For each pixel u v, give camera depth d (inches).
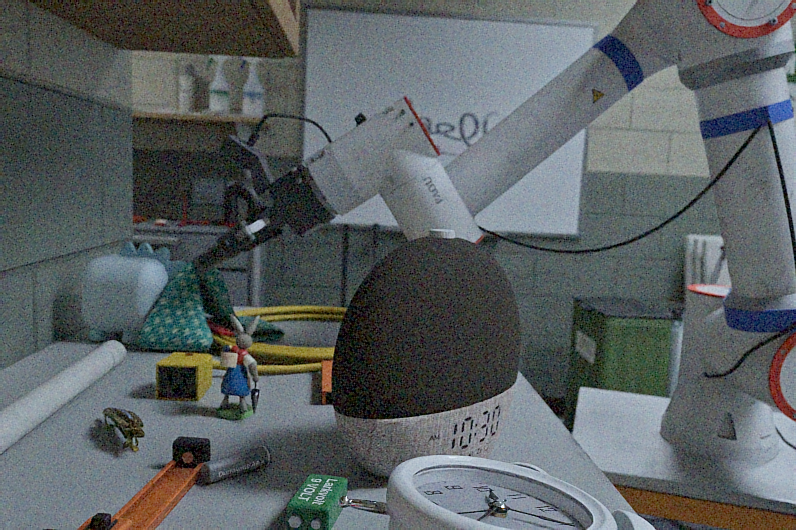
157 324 30.36
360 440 17.74
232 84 121.01
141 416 22.61
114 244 39.27
